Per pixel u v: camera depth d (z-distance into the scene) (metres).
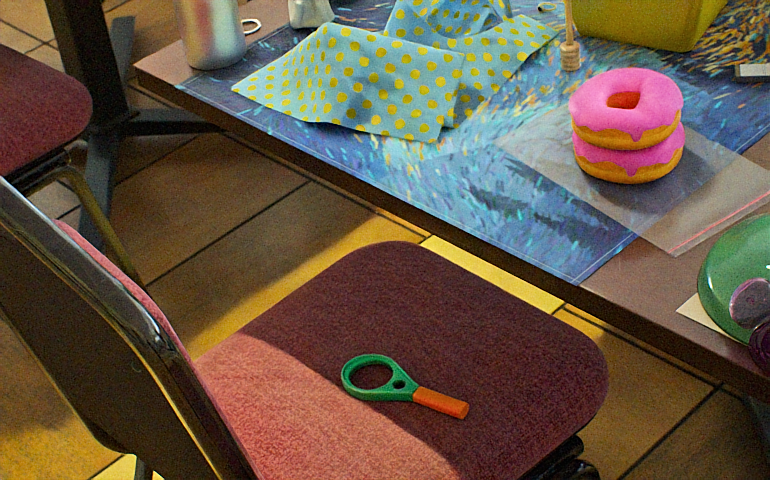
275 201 2.657
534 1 1.594
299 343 1.598
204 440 1.112
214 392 1.554
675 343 1.141
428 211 1.303
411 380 1.510
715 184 1.286
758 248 1.133
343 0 1.649
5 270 1.237
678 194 1.279
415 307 1.624
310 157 1.408
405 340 1.580
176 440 1.209
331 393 1.528
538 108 1.419
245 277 2.483
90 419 1.531
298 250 2.528
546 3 1.582
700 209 1.259
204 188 2.718
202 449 1.125
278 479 1.448
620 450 2.058
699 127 1.359
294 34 1.598
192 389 1.076
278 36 1.599
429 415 1.485
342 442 1.468
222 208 2.658
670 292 1.176
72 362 1.322
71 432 2.223
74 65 2.741
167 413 1.152
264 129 1.447
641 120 1.244
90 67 2.736
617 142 1.254
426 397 1.486
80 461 2.169
